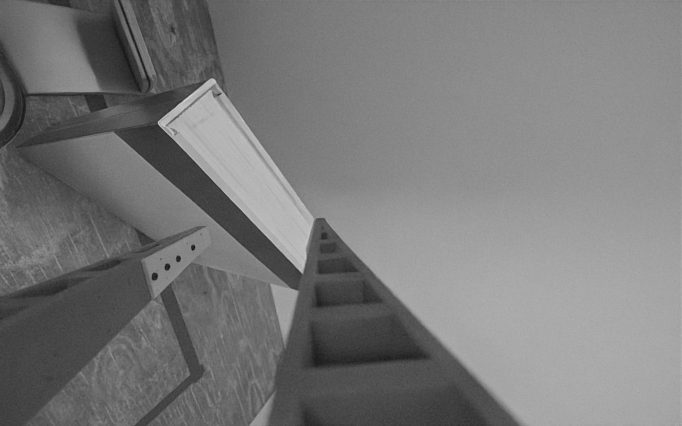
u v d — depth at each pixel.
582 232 0.251
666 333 0.246
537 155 0.247
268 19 0.331
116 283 0.067
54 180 0.246
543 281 0.282
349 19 0.285
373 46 0.283
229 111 0.143
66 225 0.256
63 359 0.053
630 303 0.252
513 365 0.331
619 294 0.253
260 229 0.170
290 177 0.402
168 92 0.148
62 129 0.197
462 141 0.273
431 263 0.338
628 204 0.228
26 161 0.230
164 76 0.324
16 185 0.226
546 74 0.225
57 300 0.053
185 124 0.125
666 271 0.231
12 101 0.175
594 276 0.258
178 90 0.141
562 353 0.298
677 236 0.221
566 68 0.218
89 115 0.196
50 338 0.051
